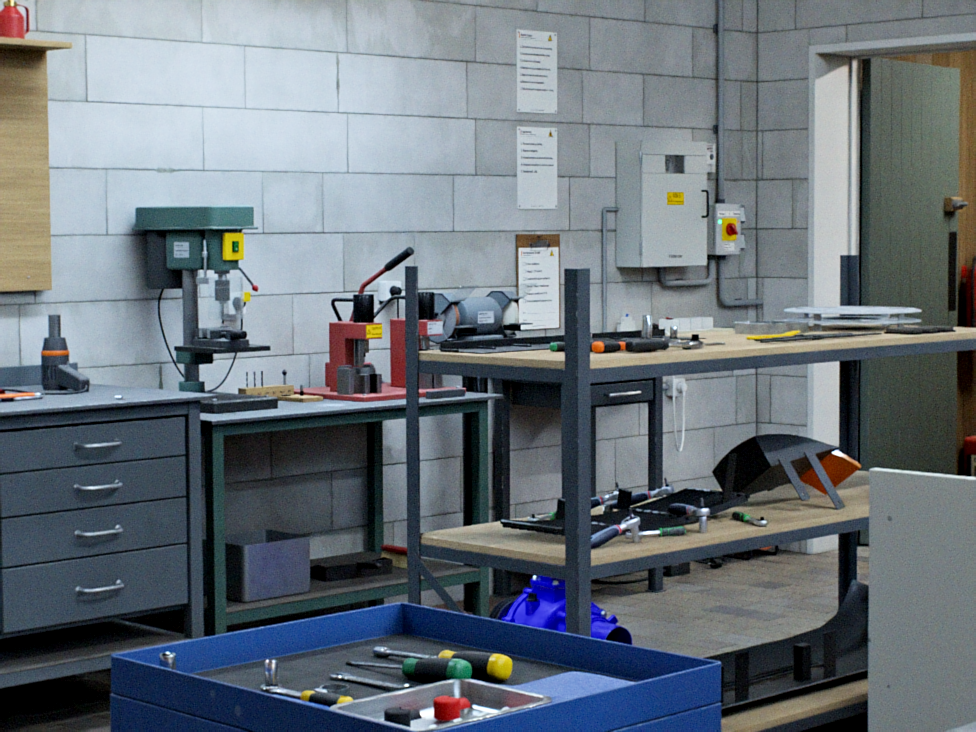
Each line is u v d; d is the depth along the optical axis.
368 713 2.151
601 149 7.800
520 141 7.485
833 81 8.322
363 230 6.980
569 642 2.445
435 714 2.174
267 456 6.732
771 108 8.398
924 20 7.860
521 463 7.569
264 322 6.698
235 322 6.616
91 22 6.187
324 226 6.859
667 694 2.217
